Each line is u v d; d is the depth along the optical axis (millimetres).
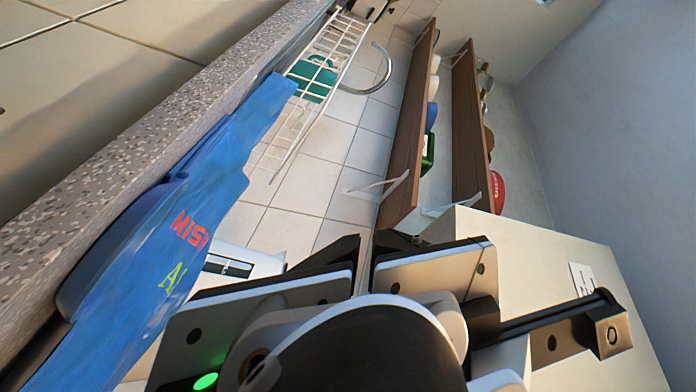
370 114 1097
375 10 1330
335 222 759
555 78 1777
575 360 590
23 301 169
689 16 1281
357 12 1333
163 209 287
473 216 698
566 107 1578
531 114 1778
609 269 857
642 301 898
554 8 1786
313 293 75
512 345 77
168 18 360
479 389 62
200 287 389
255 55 357
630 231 1024
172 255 327
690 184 958
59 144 229
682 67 1185
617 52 1498
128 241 219
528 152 1583
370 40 1446
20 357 221
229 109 372
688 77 1145
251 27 428
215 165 367
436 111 1081
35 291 175
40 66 256
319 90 594
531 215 1234
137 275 291
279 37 402
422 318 62
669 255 905
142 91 288
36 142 223
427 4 1659
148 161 228
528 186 1366
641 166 1110
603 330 84
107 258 211
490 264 92
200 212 365
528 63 1989
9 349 193
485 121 1549
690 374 747
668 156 1054
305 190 771
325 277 79
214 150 364
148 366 346
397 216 740
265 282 77
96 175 206
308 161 831
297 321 61
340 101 1056
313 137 893
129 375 339
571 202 1261
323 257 112
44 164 217
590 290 747
